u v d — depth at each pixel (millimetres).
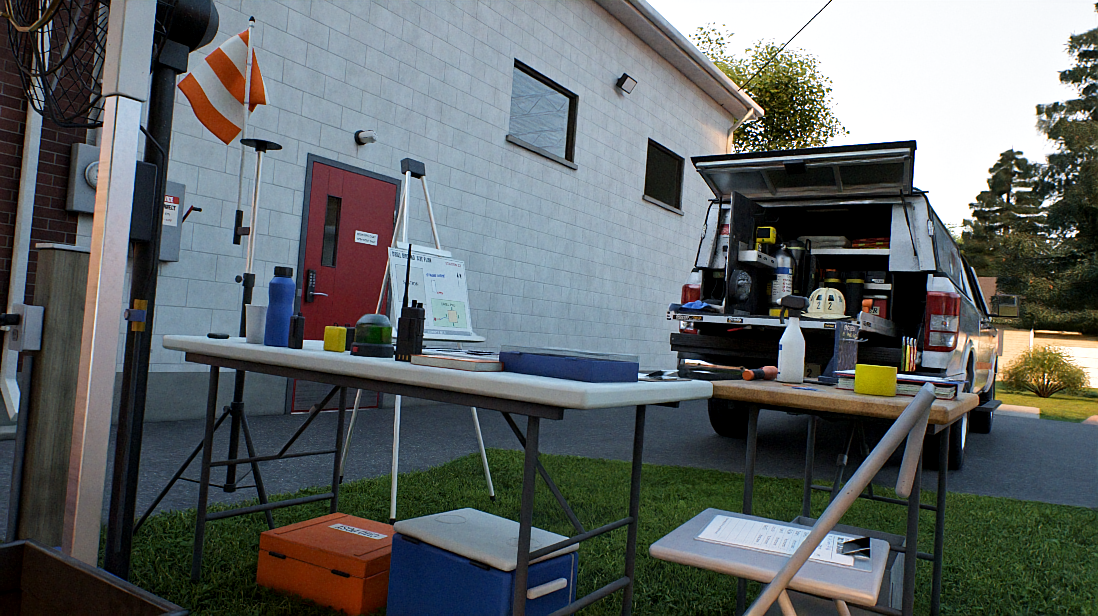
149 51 959
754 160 5192
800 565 1209
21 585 747
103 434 936
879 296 5445
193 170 5213
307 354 1842
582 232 9615
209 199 5322
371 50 6518
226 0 5363
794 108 30157
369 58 6504
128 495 1408
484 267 7967
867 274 5504
